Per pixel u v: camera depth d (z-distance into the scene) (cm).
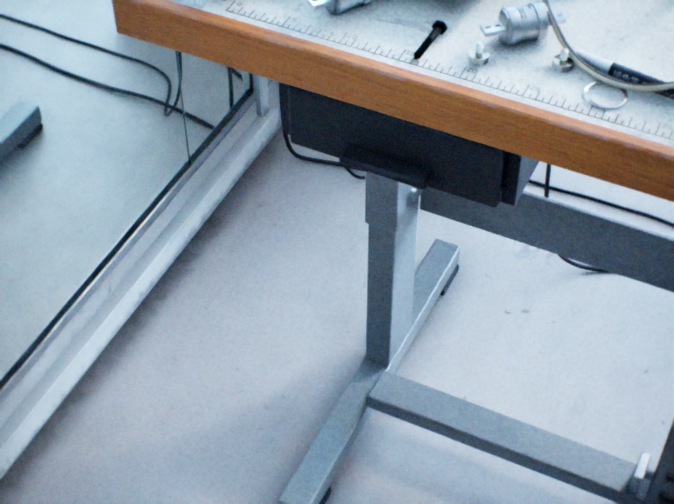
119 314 167.8
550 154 90.0
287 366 169.4
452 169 95.9
